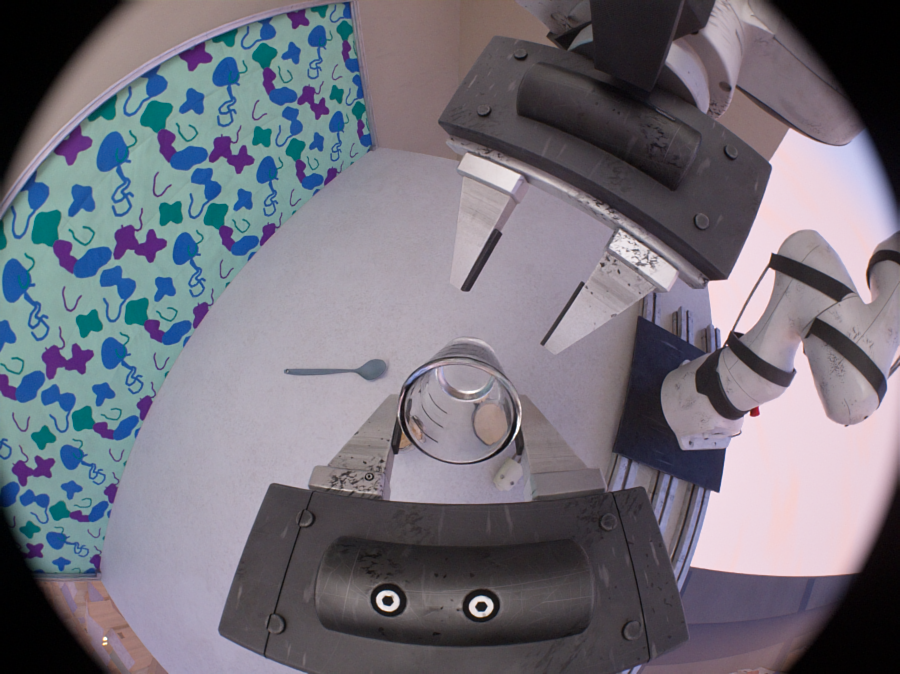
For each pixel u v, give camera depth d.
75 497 0.216
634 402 0.434
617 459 0.411
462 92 0.096
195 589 0.294
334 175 0.796
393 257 0.633
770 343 0.213
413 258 0.630
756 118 0.518
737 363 0.270
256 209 0.596
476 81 0.092
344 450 0.113
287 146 0.576
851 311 0.086
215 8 0.178
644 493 0.076
